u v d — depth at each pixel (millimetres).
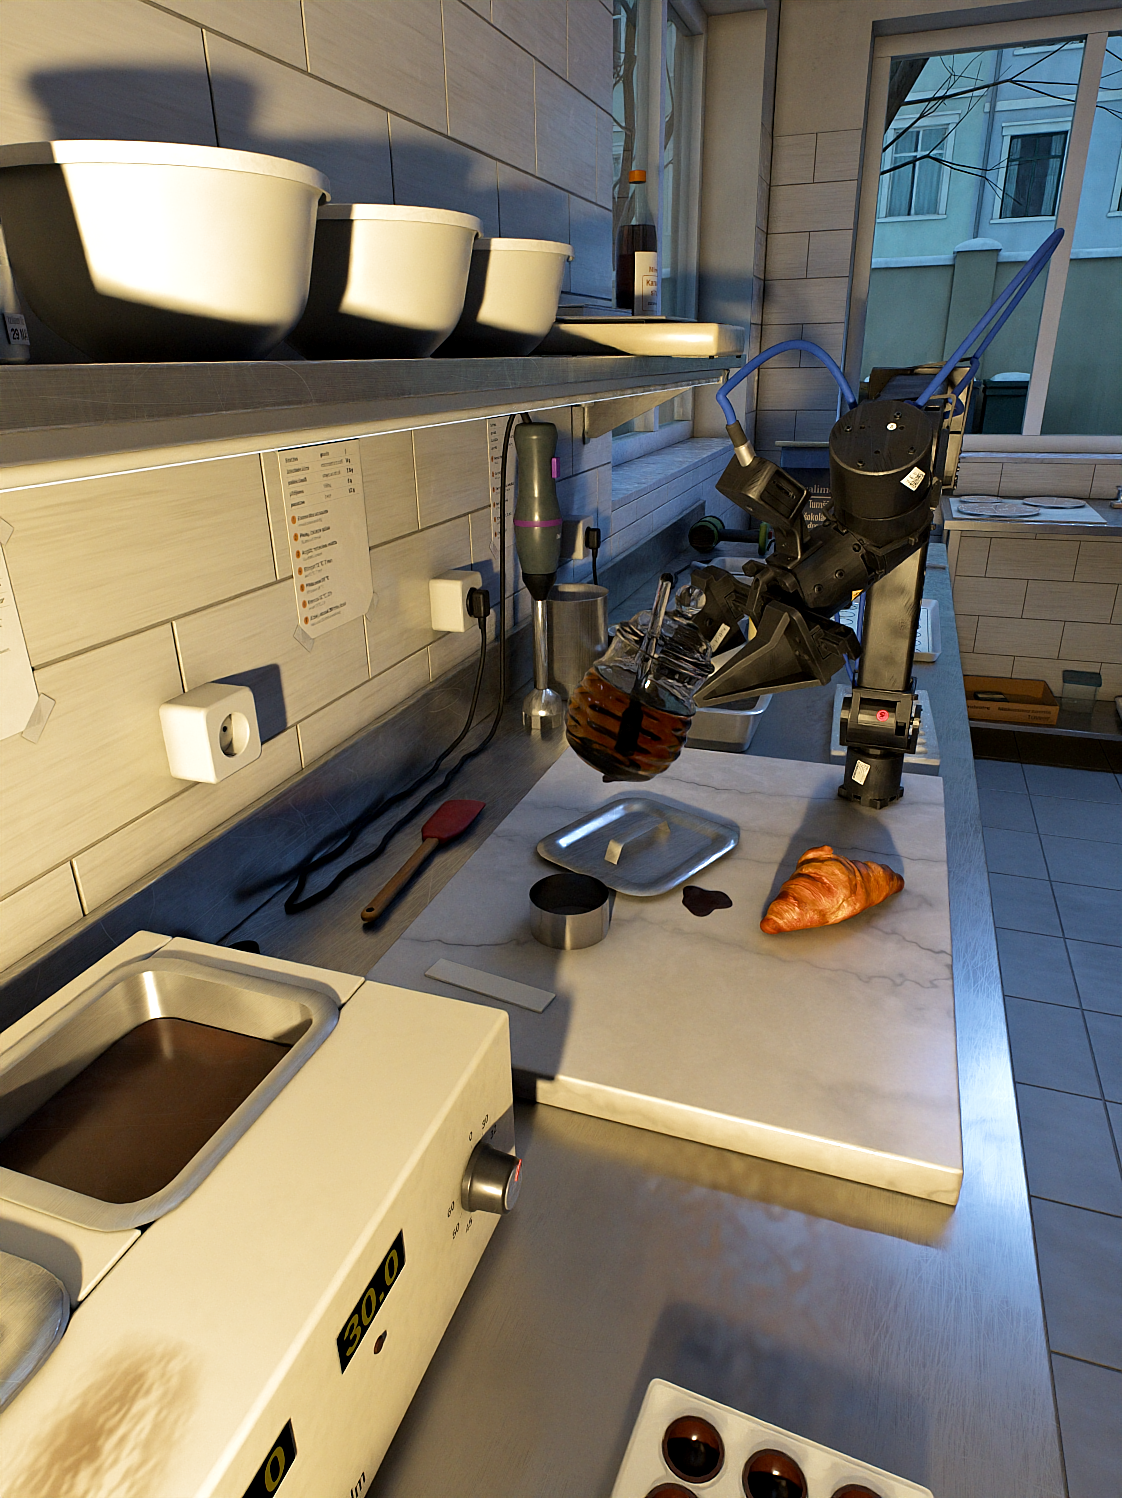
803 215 3320
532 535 1254
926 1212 586
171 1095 528
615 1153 634
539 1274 551
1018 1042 2043
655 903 867
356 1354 406
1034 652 3597
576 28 1480
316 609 988
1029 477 3386
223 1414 336
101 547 713
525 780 1197
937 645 1673
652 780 1119
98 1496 312
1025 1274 545
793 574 624
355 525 1040
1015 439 3521
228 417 440
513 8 1264
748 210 3154
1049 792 3190
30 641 663
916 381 812
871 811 1033
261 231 499
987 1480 446
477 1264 558
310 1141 453
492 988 751
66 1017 539
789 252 3377
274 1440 350
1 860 661
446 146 1136
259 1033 571
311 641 986
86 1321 370
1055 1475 448
